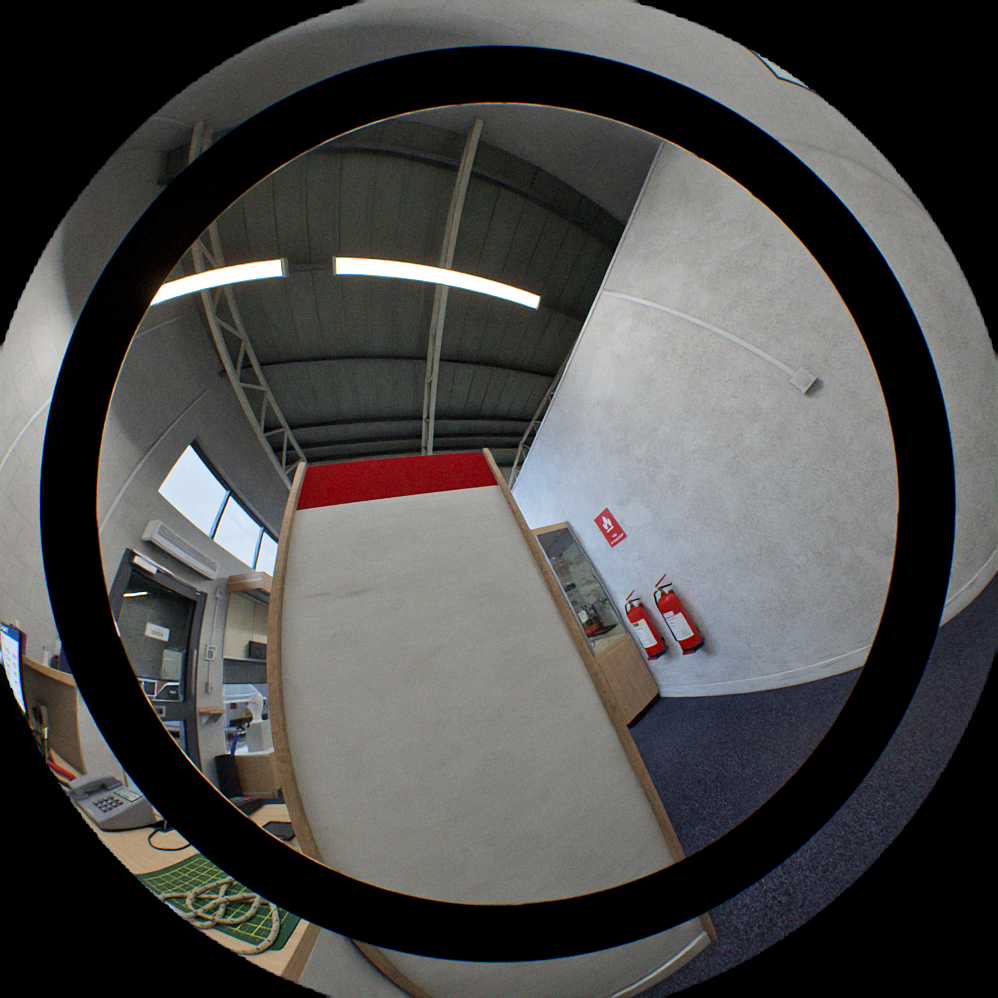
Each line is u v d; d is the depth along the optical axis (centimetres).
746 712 57.3
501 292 125.9
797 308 36.7
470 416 423.3
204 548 139.5
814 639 44.7
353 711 21.7
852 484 34.7
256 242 85.0
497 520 51.0
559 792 19.6
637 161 59.0
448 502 50.6
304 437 314.9
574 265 212.4
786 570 61.3
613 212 144.7
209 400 147.2
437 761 20.4
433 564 40.2
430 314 233.2
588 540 189.9
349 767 16.7
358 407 313.4
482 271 202.2
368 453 396.7
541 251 191.7
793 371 47.8
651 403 118.7
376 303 197.6
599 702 30.0
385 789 16.2
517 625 36.7
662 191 56.3
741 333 62.9
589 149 63.8
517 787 19.7
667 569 123.2
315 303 166.2
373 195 99.7
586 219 158.3
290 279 132.9
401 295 200.3
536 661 33.1
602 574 177.7
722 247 51.0
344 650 26.6
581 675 32.8
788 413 55.0
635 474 139.3
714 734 59.5
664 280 85.5
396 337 244.5
